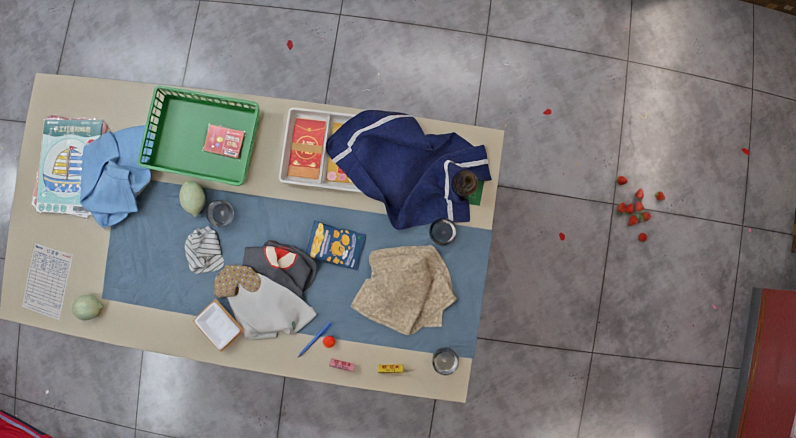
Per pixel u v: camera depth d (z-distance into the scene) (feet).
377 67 9.571
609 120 9.543
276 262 6.817
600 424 9.397
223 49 9.585
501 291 9.464
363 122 6.915
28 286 6.983
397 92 9.559
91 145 6.949
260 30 9.593
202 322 6.862
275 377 9.428
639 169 9.519
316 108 7.043
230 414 9.410
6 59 9.593
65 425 9.402
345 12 9.600
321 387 9.422
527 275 9.471
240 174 7.013
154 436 9.398
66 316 6.973
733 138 9.534
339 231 6.908
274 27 9.594
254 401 9.416
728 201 9.502
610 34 9.586
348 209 7.004
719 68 9.570
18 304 6.977
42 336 9.448
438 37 9.585
